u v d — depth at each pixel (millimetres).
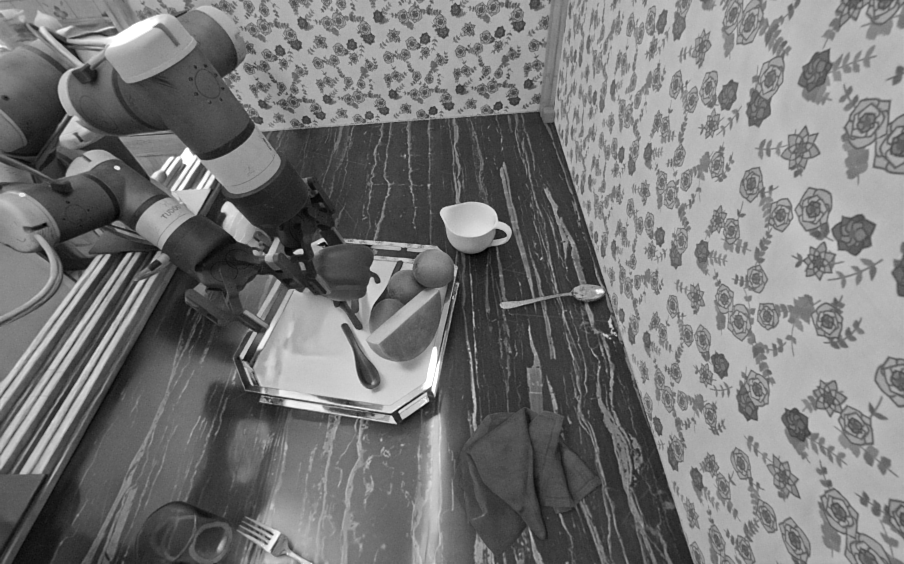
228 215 858
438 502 485
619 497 474
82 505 513
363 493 497
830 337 252
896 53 205
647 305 513
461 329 636
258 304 699
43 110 452
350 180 904
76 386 588
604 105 633
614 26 577
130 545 481
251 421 566
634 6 508
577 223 765
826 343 255
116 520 499
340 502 493
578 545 448
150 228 497
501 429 504
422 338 585
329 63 933
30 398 581
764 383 311
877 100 216
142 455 548
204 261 516
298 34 884
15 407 594
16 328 1543
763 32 295
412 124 1035
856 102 228
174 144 1332
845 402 243
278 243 432
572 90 813
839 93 238
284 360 613
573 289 654
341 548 463
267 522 485
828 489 258
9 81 426
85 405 576
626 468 493
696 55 380
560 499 468
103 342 634
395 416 521
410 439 534
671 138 433
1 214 393
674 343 448
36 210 403
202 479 522
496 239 754
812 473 270
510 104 1013
